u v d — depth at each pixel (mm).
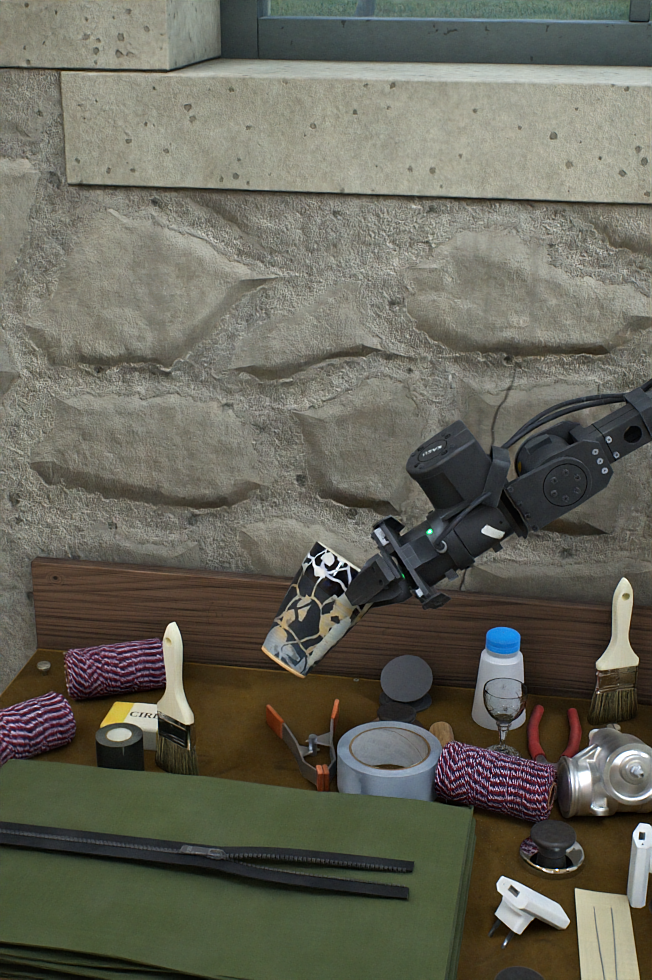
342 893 1263
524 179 1480
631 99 1433
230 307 1594
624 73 1539
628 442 1335
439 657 1679
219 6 1690
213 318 1602
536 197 1484
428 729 1599
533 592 1651
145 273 1598
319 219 1540
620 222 1483
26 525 1742
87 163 1559
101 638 1755
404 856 1305
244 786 1425
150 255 1589
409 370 1582
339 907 1246
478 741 1575
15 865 1298
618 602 1554
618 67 1617
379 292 1557
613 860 1371
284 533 1682
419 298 1551
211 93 1507
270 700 1658
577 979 1212
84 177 1565
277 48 1698
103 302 1619
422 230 1524
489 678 1583
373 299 1561
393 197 1516
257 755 1545
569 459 1306
